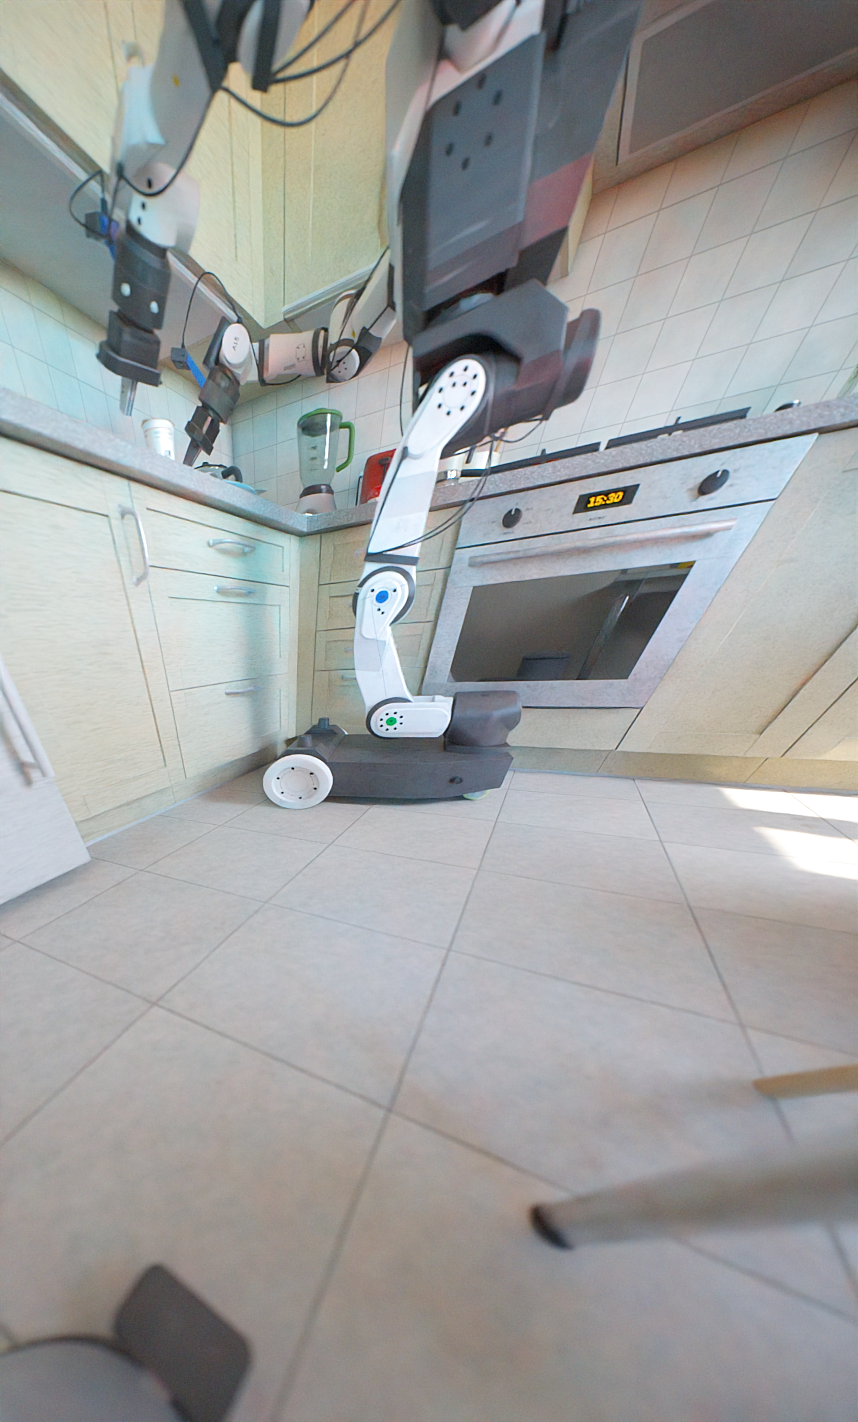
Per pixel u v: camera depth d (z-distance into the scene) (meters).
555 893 0.757
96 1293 0.315
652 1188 0.229
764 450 0.783
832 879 0.745
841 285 0.894
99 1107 0.446
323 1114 0.426
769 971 0.561
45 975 0.640
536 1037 0.491
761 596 0.915
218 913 0.763
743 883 0.750
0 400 0.545
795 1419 0.248
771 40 0.716
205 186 0.897
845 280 0.889
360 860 0.916
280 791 1.210
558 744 1.280
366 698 1.139
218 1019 0.543
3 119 0.667
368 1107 0.429
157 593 0.898
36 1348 0.259
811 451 0.773
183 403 1.352
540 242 0.603
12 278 0.921
